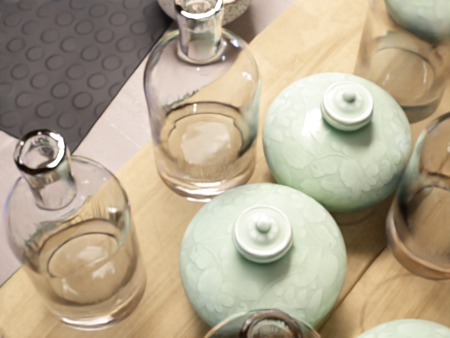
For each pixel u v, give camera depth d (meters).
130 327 0.548
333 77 0.585
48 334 0.544
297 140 0.552
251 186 0.542
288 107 0.569
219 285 0.498
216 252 0.506
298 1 0.710
